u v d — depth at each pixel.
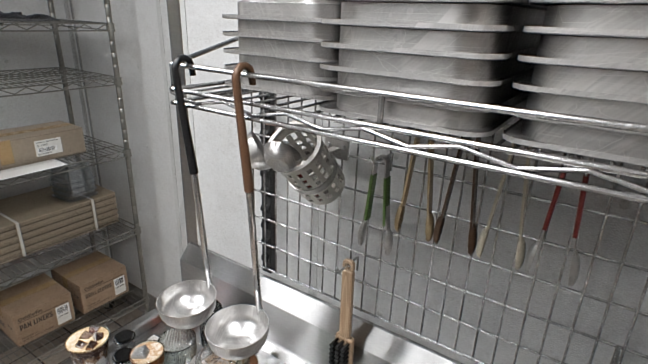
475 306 0.925
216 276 1.336
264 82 0.553
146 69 2.132
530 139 0.359
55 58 2.339
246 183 0.524
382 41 0.396
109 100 2.388
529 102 0.363
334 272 1.073
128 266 2.793
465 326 0.952
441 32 0.365
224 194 1.288
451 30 0.363
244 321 0.619
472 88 0.373
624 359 0.788
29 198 2.220
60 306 2.201
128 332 1.198
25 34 2.203
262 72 0.539
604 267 0.764
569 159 0.324
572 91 0.321
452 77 0.372
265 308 1.241
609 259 0.721
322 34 0.498
